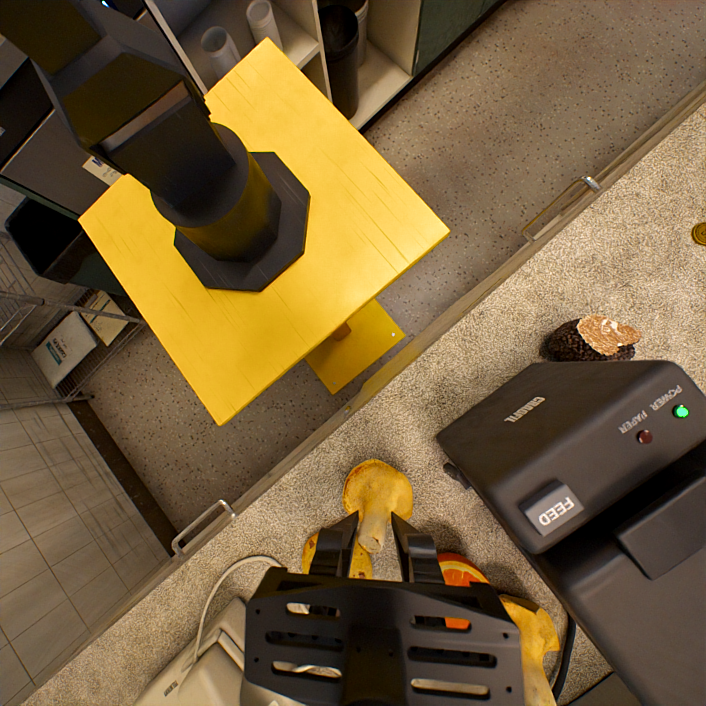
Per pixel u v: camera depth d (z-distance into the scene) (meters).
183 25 0.821
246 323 0.305
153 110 0.170
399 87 1.120
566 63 1.145
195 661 0.222
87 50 0.123
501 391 0.224
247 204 0.234
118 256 0.331
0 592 0.749
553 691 0.218
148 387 1.350
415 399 0.255
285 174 0.296
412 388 0.255
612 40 1.123
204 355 0.310
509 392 0.212
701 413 0.118
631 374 0.131
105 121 0.151
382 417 0.258
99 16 0.121
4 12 0.099
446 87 1.211
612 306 0.235
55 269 0.848
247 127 0.315
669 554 0.105
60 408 1.257
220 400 0.306
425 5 0.879
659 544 0.106
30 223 0.914
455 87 1.206
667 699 0.105
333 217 0.297
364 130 1.238
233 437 1.280
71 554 0.934
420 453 0.252
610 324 0.200
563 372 0.180
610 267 0.237
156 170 0.197
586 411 0.131
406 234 0.285
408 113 1.230
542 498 0.122
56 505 0.995
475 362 0.249
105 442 1.321
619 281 0.235
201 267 0.305
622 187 0.238
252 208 0.241
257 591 0.125
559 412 0.145
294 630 0.115
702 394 0.119
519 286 0.246
